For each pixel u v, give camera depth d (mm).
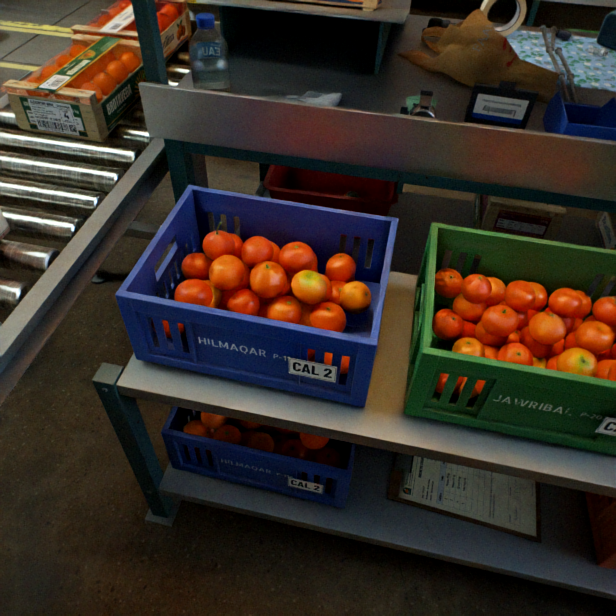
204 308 774
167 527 1270
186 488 1173
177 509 1296
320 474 1048
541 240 902
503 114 974
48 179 1095
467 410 812
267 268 869
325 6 1264
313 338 754
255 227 1012
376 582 1197
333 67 1204
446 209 1765
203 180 1448
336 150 972
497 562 1081
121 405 920
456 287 934
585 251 892
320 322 870
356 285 917
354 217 942
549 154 891
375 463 1225
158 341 926
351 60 1234
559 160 895
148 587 1178
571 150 878
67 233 949
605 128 883
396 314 1006
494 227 1497
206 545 1243
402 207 1766
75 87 1098
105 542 1242
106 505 1303
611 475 791
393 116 903
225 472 1163
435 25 1339
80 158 1147
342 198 1502
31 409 1484
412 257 1592
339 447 1233
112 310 1750
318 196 1511
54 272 878
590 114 1027
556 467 797
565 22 3772
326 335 745
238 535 1261
